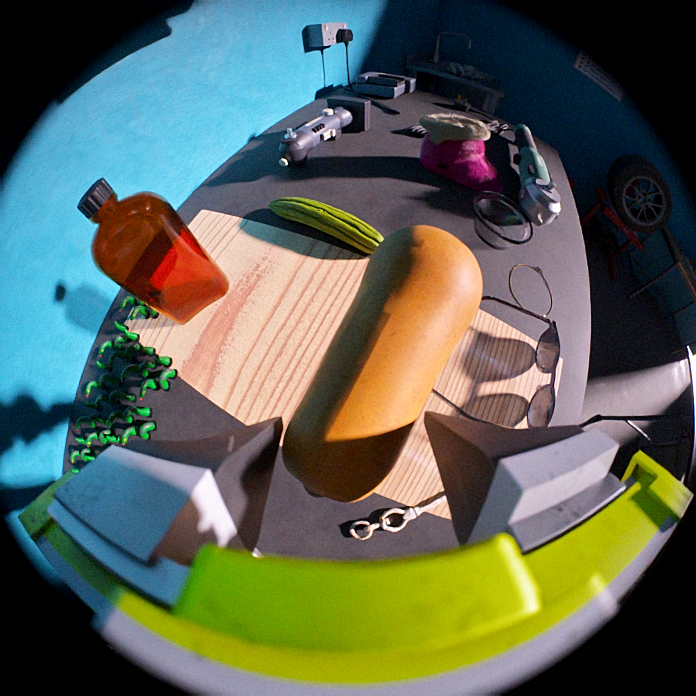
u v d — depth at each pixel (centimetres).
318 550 20.9
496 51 56.3
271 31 19.5
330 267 29.8
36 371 17.3
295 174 35.7
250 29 16.1
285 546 21.1
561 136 91.7
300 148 31.7
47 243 14.2
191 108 24.0
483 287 28.5
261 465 7.6
